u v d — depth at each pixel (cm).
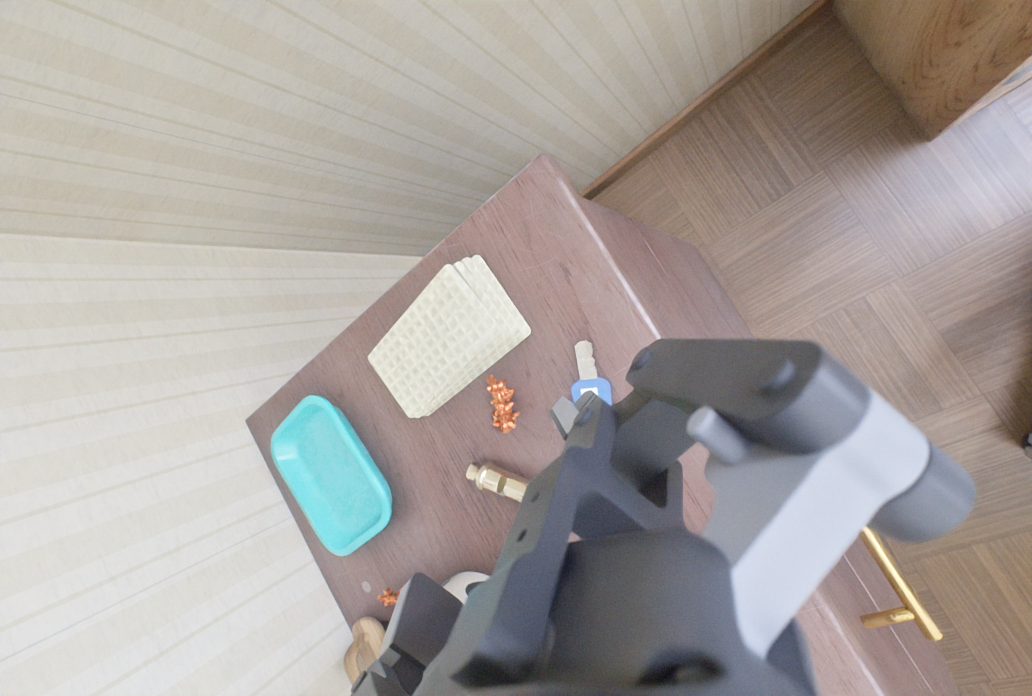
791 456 5.9
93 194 43.9
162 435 44.1
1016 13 49.4
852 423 5.3
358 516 44.0
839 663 28.1
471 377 36.0
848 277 91.2
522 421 35.3
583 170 96.9
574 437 11.0
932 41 65.2
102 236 48.7
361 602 46.1
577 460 9.1
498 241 34.1
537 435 34.9
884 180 86.7
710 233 100.9
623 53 67.3
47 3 30.3
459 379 34.9
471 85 57.1
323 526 44.4
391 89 51.1
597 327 31.8
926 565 92.2
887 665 37.4
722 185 98.6
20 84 33.4
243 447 49.2
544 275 32.9
